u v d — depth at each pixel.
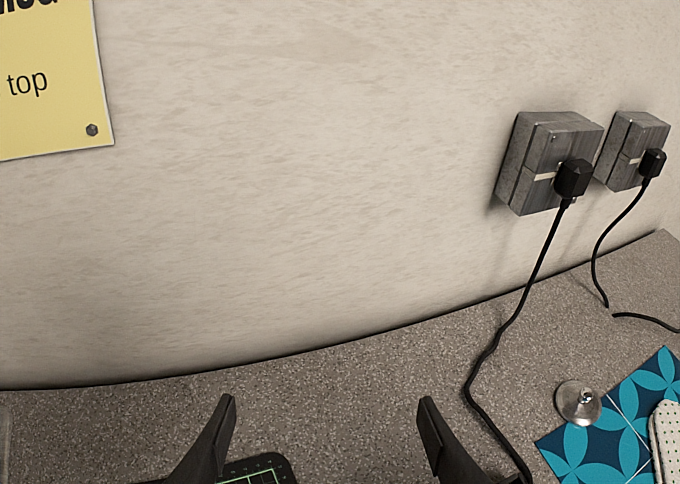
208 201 0.307
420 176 0.368
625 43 0.368
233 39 0.245
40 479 0.253
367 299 0.448
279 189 0.323
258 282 0.374
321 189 0.337
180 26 0.228
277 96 0.278
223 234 0.329
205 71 0.250
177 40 0.233
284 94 0.279
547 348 0.451
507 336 0.471
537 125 0.343
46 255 0.279
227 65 0.253
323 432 0.357
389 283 0.445
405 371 0.426
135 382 0.379
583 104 0.396
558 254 0.569
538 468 0.312
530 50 0.329
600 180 0.464
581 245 0.588
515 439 0.345
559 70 0.355
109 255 0.301
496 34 0.308
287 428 0.358
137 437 0.324
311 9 0.251
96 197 0.270
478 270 0.499
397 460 0.332
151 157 0.270
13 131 0.214
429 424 0.105
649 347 0.436
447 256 0.455
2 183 0.234
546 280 0.564
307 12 0.251
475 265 0.490
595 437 0.331
